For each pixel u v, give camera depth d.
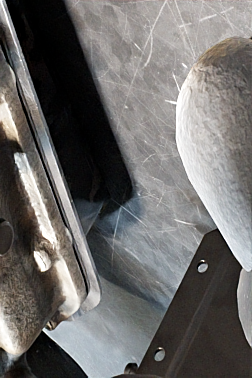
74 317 0.679
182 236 0.651
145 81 0.541
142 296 0.791
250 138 0.125
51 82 0.594
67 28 0.564
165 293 0.748
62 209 0.577
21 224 0.565
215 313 0.544
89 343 1.012
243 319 0.131
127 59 0.538
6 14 0.487
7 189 0.548
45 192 0.559
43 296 0.596
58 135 0.604
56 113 0.599
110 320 0.901
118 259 0.771
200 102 0.131
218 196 0.129
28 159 0.541
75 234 0.589
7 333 0.574
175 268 0.698
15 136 0.531
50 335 1.112
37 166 0.548
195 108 0.131
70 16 0.551
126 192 0.667
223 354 0.528
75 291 0.607
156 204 0.645
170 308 0.551
